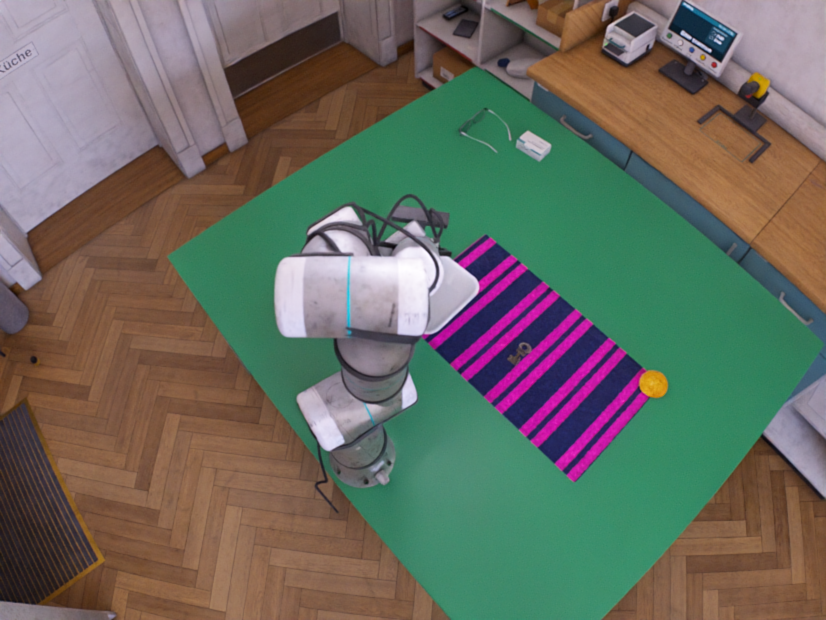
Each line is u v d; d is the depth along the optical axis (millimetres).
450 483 1346
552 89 1974
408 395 1043
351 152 1860
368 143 1877
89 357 2507
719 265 1610
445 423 1418
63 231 2873
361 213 992
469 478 1350
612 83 1963
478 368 1480
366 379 796
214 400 2392
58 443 2306
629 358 1476
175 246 2788
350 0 3165
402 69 3361
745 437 1358
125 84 2720
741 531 2030
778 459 2159
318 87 3304
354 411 1010
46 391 2427
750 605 1884
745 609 1879
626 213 1709
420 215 1249
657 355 1481
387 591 2009
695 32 1811
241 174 2997
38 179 2727
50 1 2126
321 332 690
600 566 1233
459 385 1465
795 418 2131
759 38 1780
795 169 1759
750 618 1859
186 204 2916
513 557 1256
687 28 1827
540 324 1534
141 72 2365
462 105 1952
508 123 1904
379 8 3026
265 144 3097
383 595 2002
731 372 1446
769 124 1866
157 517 2153
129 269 2734
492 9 2371
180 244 2792
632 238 1664
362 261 691
